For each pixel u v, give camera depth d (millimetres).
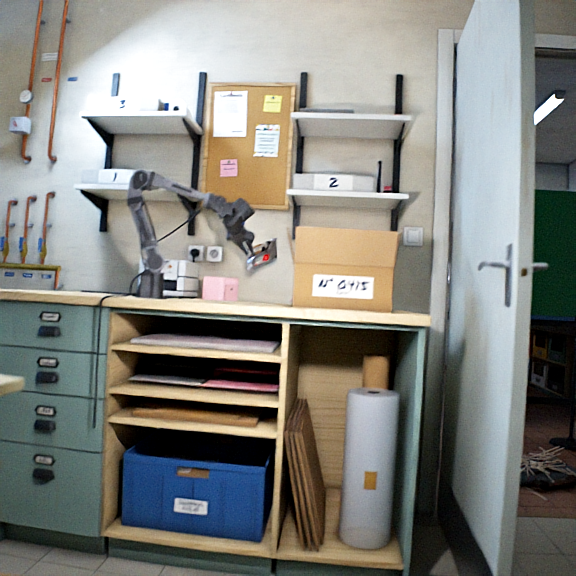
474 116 1831
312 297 1657
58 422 1630
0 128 2431
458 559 1667
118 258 2341
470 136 1891
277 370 1870
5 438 1648
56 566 1560
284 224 2269
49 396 1636
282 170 2267
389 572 1565
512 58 1362
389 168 2232
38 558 1596
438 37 2227
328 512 1894
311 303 1656
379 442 1625
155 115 2073
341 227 2243
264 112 2285
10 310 1661
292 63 2293
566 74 4116
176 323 2251
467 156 1935
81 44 2403
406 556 1523
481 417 1534
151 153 2344
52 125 2347
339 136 2229
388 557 1564
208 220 2305
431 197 2209
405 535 1535
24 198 2402
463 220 1967
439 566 1715
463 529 1638
